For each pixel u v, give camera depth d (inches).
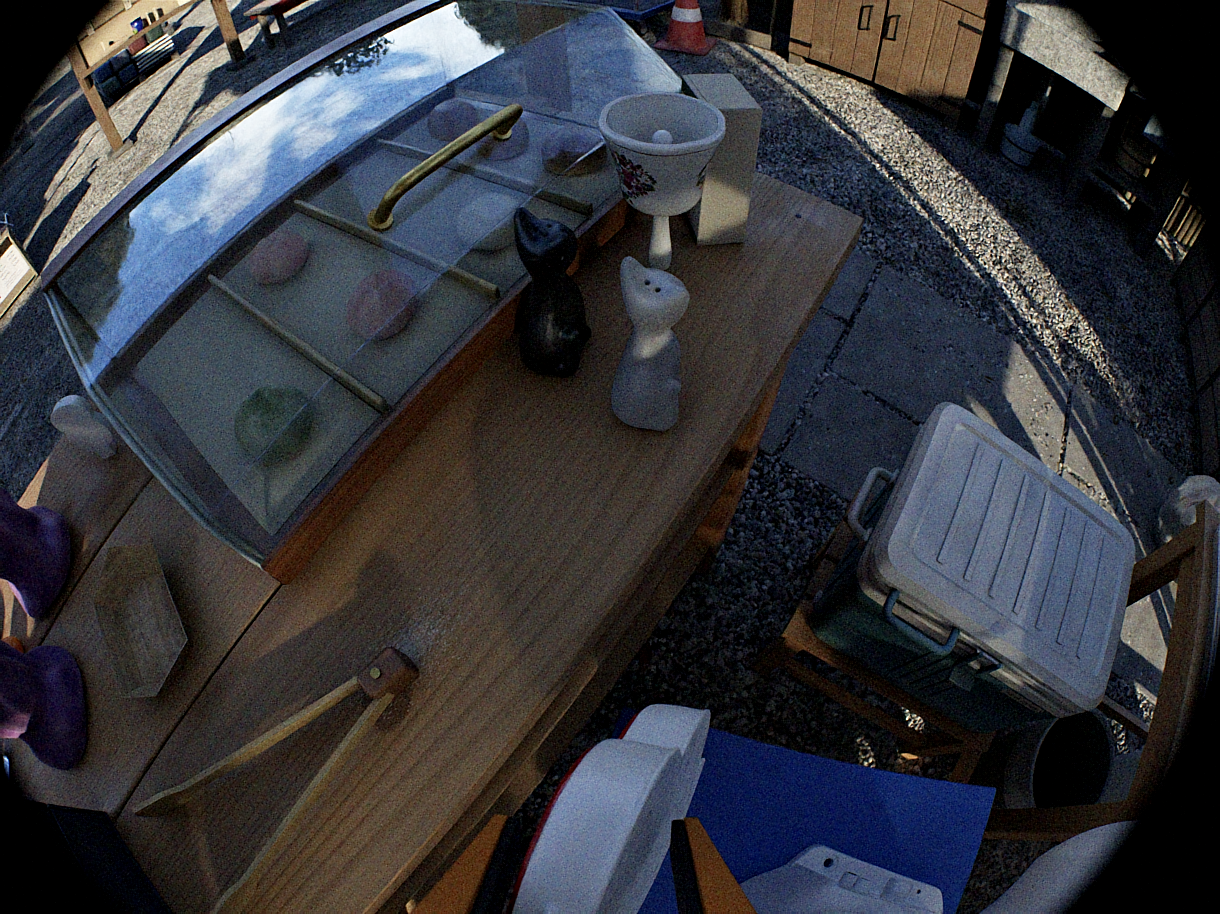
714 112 12.42
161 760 10.58
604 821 2.53
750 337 15.65
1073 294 61.35
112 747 10.60
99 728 10.83
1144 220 63.68
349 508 13.49
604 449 14.23
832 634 30.52
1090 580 20.59
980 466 24.09
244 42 142.88
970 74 69.68
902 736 35.37
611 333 15.95
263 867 9.06
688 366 15.28
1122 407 51.95
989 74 79.53
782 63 93.08
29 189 123.19
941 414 25.51
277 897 9.09
